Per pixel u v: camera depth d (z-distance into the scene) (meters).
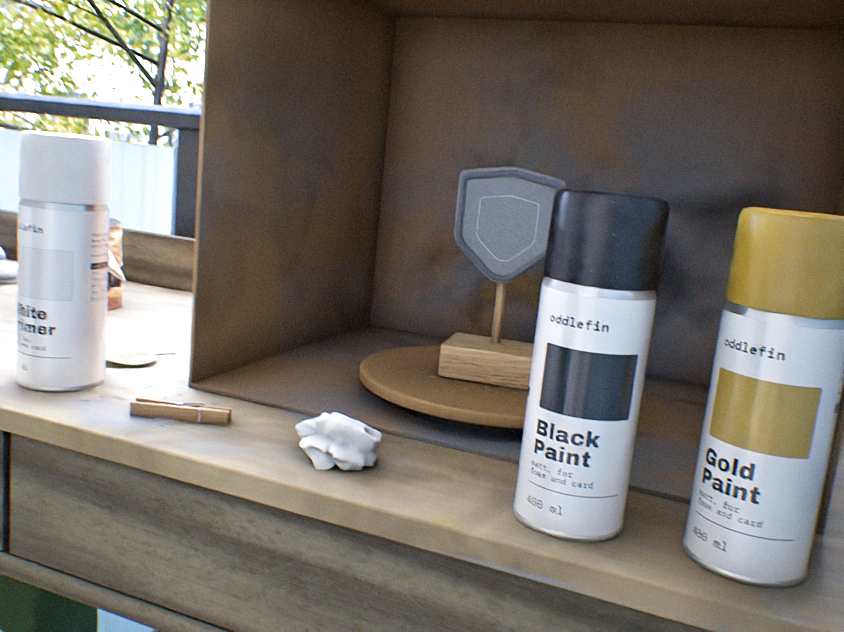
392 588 0.524
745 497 0.437
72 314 0.637
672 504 0.541
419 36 0.923
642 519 0.513
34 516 0.637
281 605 0.559
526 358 0.679
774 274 0.419
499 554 0.465
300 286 0.827
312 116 0.796
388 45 0.922
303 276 0.829
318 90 0.799
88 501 0.614
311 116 0.795
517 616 0.494
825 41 0.774
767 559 0.438
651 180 0.850
